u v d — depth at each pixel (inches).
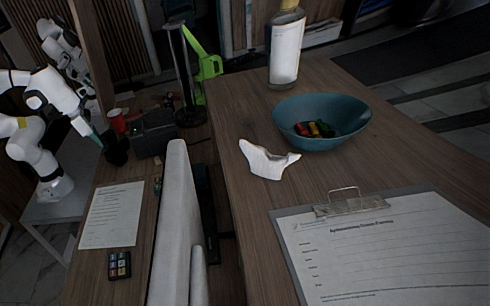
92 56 44.21
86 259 32.86
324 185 14.20
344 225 12.16
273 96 21.58
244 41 119.42
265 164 15.28
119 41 126.59
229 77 26.38
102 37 125.52
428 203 11.42
